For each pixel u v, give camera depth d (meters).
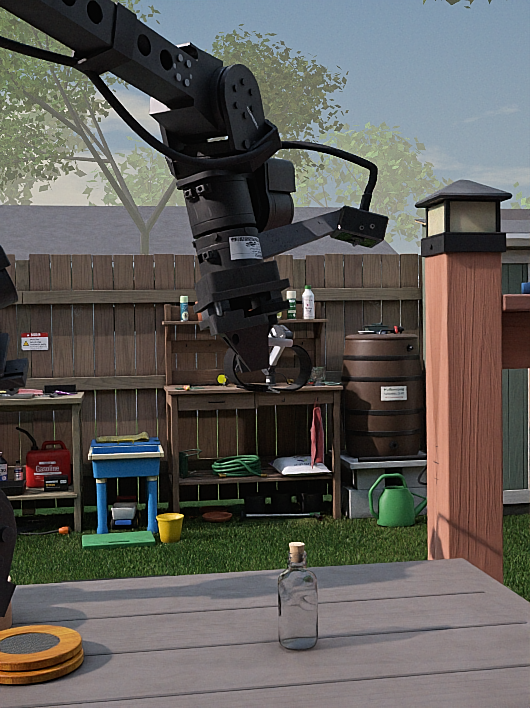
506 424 5.820
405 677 0.795
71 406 6.000
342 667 0.820
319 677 0.798
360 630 0.918
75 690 0.777
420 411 5.947
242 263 0.753
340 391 6.453
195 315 6.180
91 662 0.842
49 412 6.119
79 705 0.746
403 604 1.001
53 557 4.970
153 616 0.973
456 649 0.861
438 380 1.334
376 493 5.847
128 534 5.340
